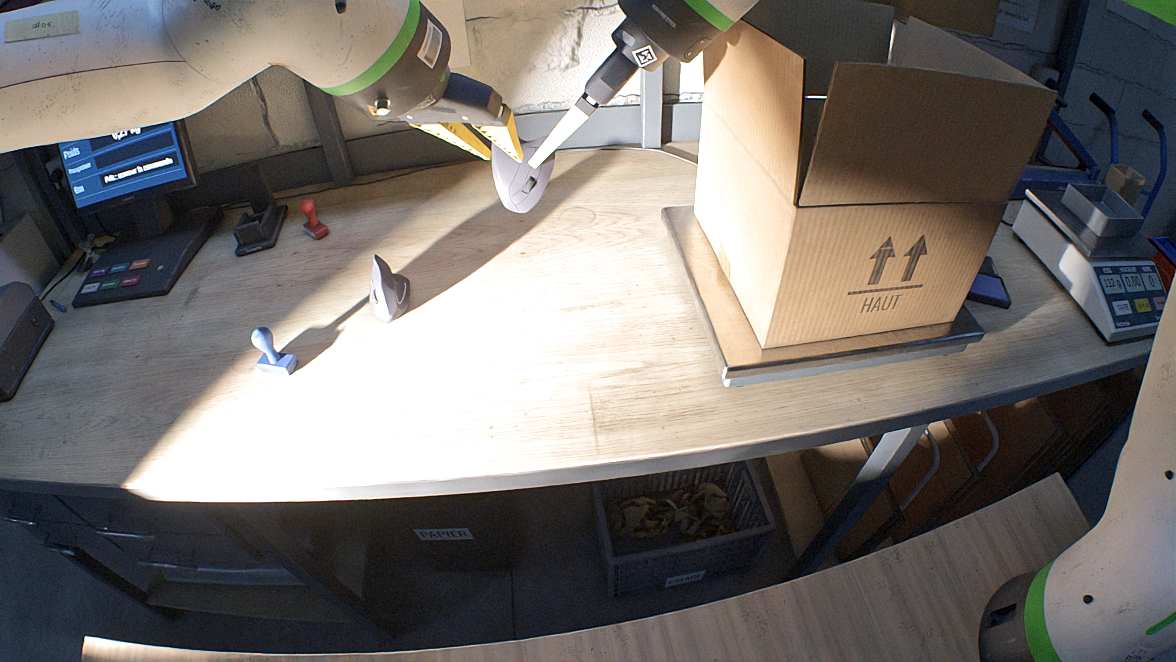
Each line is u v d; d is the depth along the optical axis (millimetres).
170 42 248
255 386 684
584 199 979
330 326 766
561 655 415
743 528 1340
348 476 579
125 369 719
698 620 431
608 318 748
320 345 737
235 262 916
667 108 1092
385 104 364
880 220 491
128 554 1337
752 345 614
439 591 1327
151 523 655
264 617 1122
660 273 814
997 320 706
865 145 421
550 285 805
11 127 169
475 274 834
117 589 1008
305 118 1018
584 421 625
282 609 1131
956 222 502
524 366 691
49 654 1006
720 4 417
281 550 799
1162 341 288
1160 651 184
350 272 860
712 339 630
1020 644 317
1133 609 204
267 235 930
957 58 525
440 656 414
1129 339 651
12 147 183
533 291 797
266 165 1060
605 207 956
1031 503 463
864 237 505
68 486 555
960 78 367
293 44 276
